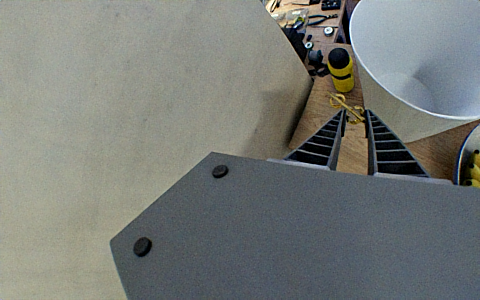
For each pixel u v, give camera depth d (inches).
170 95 8.98
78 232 7.16
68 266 6.80
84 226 7.42
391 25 7.58
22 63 3.19
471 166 4.82
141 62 7.13
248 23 10.33
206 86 10.37
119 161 8.19
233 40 10.20
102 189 7.86
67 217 6.48
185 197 2.04
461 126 6.77
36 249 5.00
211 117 11.64
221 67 10.51
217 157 2.72
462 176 6.06
